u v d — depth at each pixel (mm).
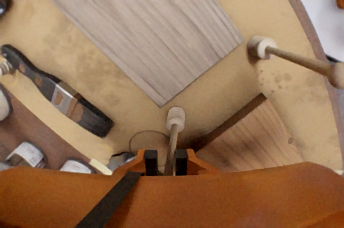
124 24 124
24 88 193
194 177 69
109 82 176
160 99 161
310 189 51
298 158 187
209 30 121
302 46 127
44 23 140
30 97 201
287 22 118
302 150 200
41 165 266
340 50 231
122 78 172
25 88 192
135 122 203
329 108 158
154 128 205
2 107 195
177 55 136
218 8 110
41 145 263
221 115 184
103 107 196
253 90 162
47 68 172
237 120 168
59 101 180
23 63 156
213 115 185
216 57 132
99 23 124
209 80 163
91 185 61
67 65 168
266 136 172
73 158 264
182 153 111
